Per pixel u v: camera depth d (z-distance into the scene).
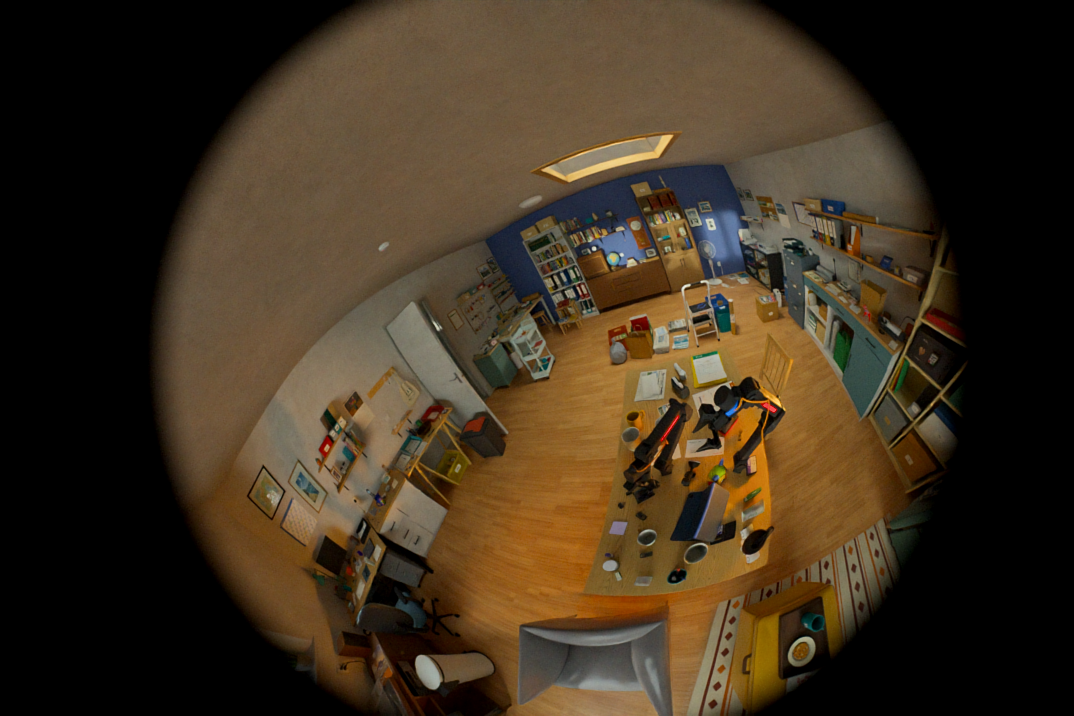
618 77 0.228
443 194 1.142
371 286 1.892
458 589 0.978
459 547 1.540
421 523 1.619
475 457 2.794
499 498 2.064
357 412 1.819
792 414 1.078
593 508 1.609
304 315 0.725
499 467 2.479
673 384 1.359
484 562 1.337
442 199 1.221
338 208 0.363
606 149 2.043
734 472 0.701
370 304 2.234
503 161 1.095
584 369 3.441
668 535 0.643
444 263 3.620
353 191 0.363
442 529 1.806
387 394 2.315
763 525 0.344
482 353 3.800
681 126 0.752
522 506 1.887
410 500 1.662
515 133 0.731
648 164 2.380
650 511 0.804
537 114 0.569
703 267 3.860
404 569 0.926
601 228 4.080
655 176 3.050
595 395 2.858
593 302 4.797
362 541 0.852
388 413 2.255
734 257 3.421
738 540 0.386
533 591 0.971
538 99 0.414
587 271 4.399
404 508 1.539
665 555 0.555
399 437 2.299
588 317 4.989
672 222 3.302
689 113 0.471
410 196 0.845
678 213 3.379
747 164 1.335
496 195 1.876
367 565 0.563
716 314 2.583
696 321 2.692
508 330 4.002
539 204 3.552
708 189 2.764
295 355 0.880
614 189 3.499
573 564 1.169
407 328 2.323
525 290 5.327
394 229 1.121
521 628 0.325
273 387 0.511
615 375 2.998
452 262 3.806
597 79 0.262
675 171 2.810
